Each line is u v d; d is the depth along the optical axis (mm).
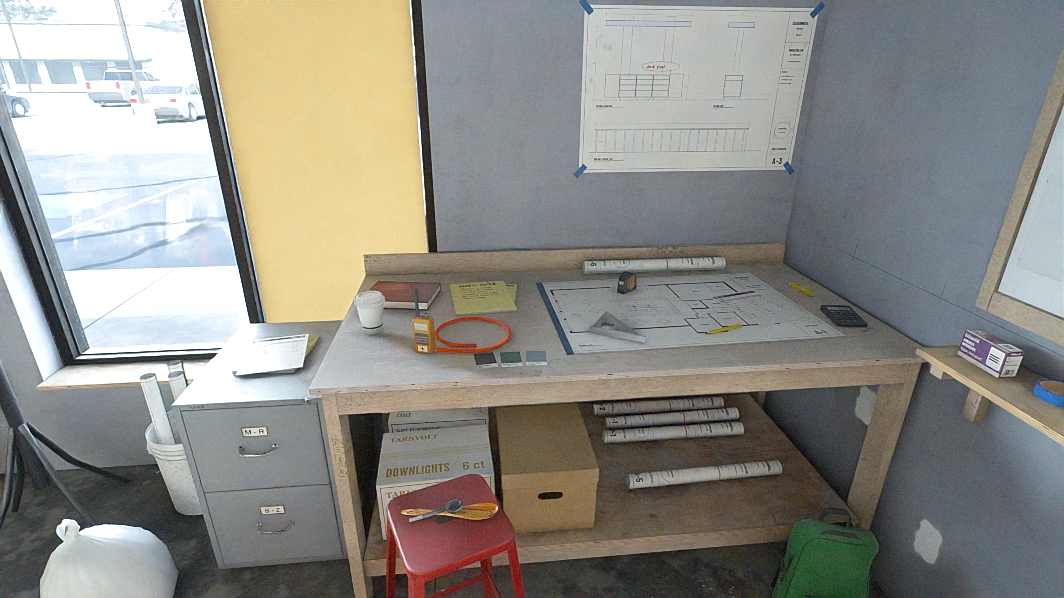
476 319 1868
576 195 2287
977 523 1562
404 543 1313
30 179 2263
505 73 2079
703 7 2063
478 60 2052
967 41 1536
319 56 2147
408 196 2392
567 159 2227
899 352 1668
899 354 1656
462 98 2096
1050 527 1361
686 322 1855
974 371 1382
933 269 1679
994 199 1475
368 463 2470
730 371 1587
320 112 2224
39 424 2425
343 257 2462
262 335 2214
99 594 1696
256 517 1948
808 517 1780
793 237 2407
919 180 1719
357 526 1718
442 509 1381
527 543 1832
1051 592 1365
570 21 2034
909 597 1824
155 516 2259
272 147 2257
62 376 2382
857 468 1938
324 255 2450
